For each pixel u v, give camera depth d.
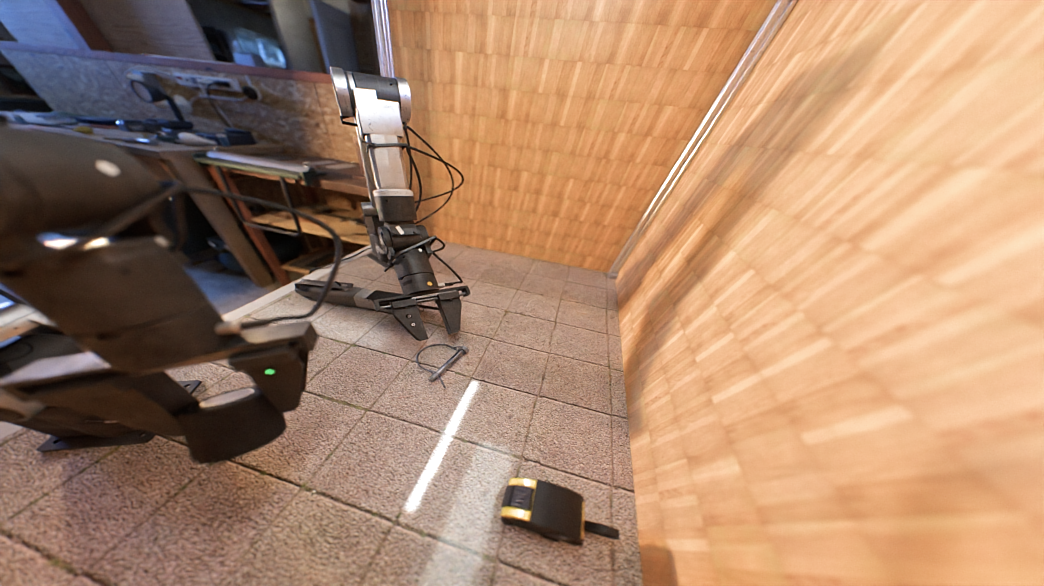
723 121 0.440
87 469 0.263
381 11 0.475
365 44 2.731
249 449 0.200
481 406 0.363
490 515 0.264
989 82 0.140
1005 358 0.104
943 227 0.135
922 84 0.170
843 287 0.170
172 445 0.287
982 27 0.151
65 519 0.232
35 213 0.110
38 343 0.227
